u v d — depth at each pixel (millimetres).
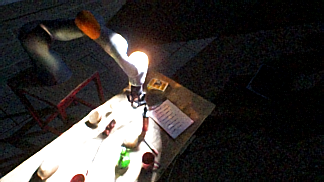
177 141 1357
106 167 1219
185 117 1484
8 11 2296
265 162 2121
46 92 1566
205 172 2001
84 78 1688
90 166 1220
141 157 1169
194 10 4226
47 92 1567
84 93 2566
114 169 1214
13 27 2447
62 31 1297
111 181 1156
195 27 3796
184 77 2878
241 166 2068
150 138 1359
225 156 2125
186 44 3422
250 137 2302
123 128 1398
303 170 2108
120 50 1222
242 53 3345
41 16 2606
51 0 2555
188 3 4419
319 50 3470
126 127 1404
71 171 1198
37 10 2493
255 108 2577
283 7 4461
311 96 2778
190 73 2945
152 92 1636
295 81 2952
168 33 3612
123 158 1206
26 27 1341
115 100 1558
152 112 1495
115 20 3564
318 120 2522
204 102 1600
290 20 4109
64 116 1624
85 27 1201
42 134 2171
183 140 1365
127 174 1199
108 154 1274
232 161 2097
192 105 1572
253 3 4537
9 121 2256
